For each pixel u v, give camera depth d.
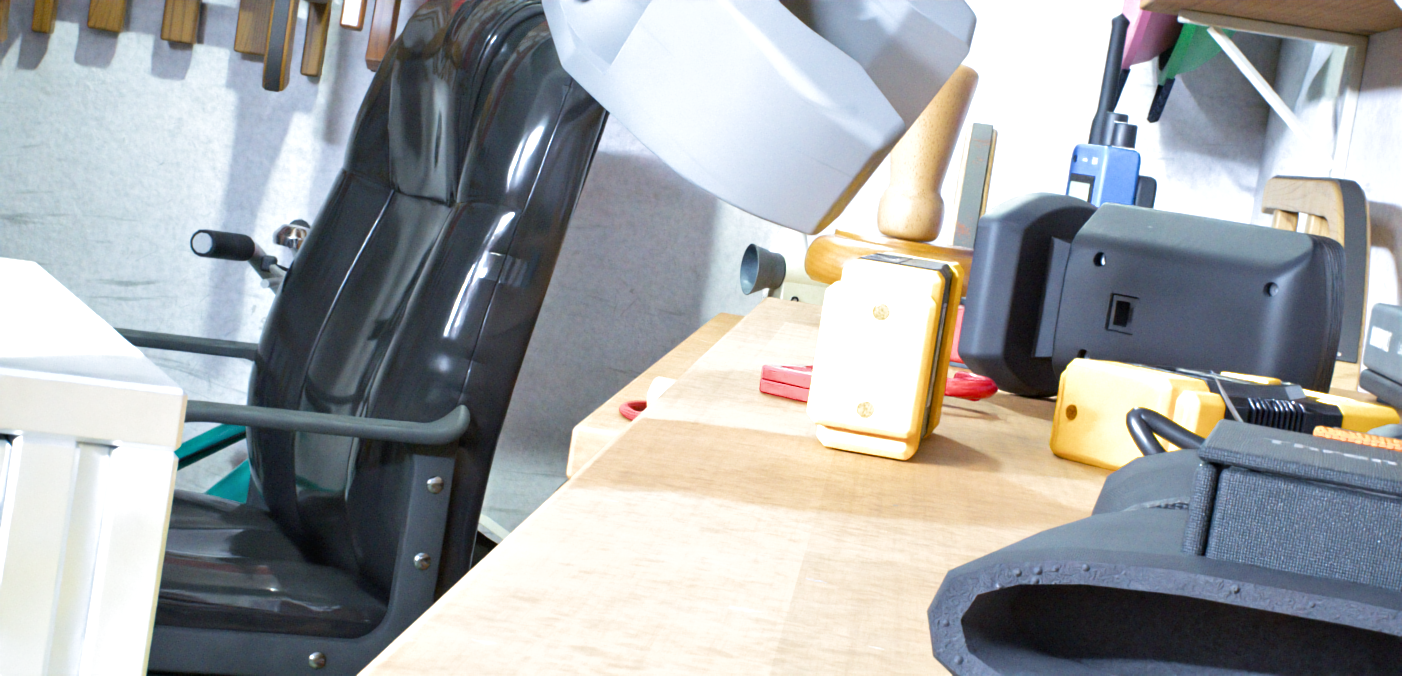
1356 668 0.514
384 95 3.104
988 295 1.240
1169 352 1.193
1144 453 0.884
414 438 2.684
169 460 0.756
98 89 3.736
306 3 3.712
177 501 3.075
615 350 3.714
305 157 3.725
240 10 3.679
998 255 1.238
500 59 2.832
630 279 3.707
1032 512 0.846
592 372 3.718
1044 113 3.661
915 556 0.715
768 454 0.888
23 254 3.756
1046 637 0.524
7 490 0.746
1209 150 3.651
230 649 2.680
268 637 2.694
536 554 0.626
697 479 0.799
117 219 3.745
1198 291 1.185
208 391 3.751
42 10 3.694
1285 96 3.503
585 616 0.560
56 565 0.750
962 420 1.107
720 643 0.554
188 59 3.727
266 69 3.478
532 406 3.725
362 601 2.756
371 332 2.974
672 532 0.690
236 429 3.468
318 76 3.682
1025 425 1.129
